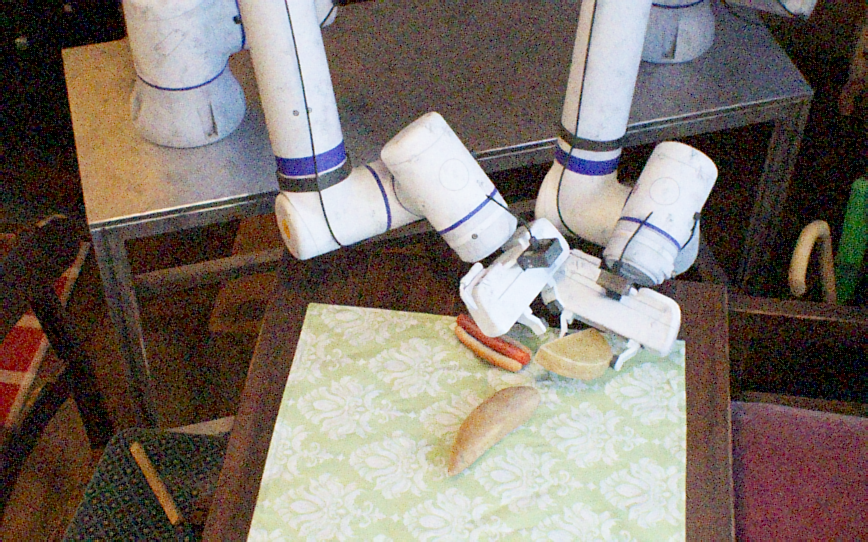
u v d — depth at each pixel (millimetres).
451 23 2577
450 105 2409
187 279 2969
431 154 1809
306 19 1782
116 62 2491
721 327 2053
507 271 1864
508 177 3394
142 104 2315
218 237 3244
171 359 2982
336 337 2035
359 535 1797
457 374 1987
